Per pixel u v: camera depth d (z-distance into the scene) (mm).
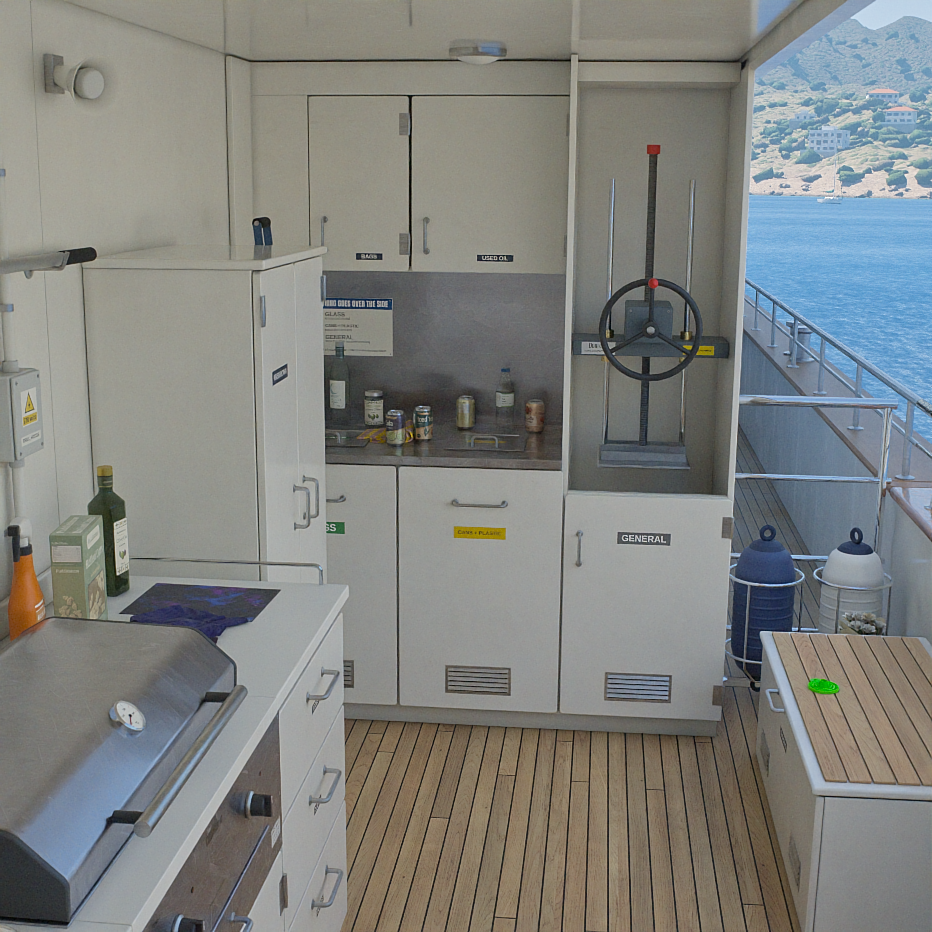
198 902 1882
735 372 4024
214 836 1956
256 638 2586
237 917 2048
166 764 1938
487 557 4215
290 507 3256
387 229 4260
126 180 3199
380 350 4710
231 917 2043
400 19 3089
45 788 1681
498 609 4250
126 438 3015
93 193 2993
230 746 2091
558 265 4226
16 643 2189
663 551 4149
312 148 4229
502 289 4619
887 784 3053
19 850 1560
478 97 4138
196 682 2153
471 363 4688
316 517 3407
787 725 3538
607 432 4389
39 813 1630
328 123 4206
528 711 4316
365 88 4172
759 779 4021
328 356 4739
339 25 3215
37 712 1909
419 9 2904
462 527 4202
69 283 2876
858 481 4622
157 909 1700
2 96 2518
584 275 4580
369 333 4701
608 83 4201
